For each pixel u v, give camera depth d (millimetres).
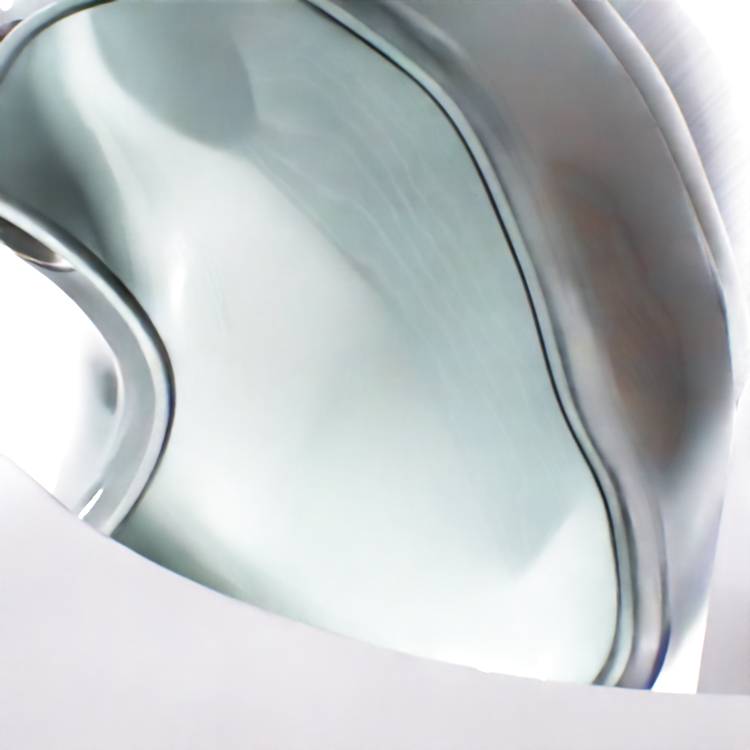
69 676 79
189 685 79
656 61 259
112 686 78
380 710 78
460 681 81
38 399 310
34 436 314
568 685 81
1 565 92
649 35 257
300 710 78
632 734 78
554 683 81
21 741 74
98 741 74
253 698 78
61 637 83
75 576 90
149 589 89
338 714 77
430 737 76
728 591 160
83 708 76
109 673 80
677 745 77
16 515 100
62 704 77
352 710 78
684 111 261
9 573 91
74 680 79
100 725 75
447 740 76
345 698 79
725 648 160
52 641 83
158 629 84
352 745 75
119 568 91
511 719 78
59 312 300
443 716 78
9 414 312
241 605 87
